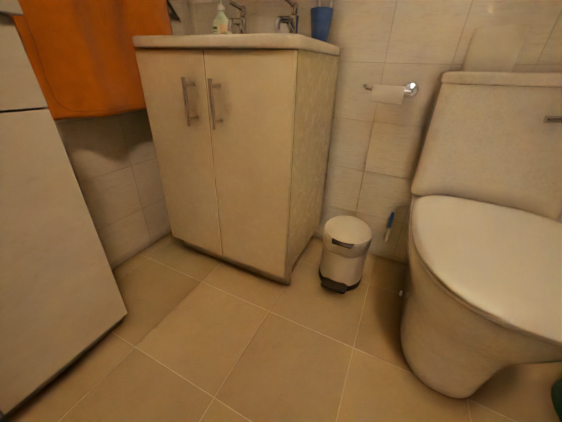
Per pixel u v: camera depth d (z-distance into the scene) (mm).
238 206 872
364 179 1069
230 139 771
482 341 472
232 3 885
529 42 707
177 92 784
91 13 708
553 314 389
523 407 671
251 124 718
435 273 475
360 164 1050
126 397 660
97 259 668
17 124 474
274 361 749
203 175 884
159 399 657
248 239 919
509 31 608
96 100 744
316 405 654
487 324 438
